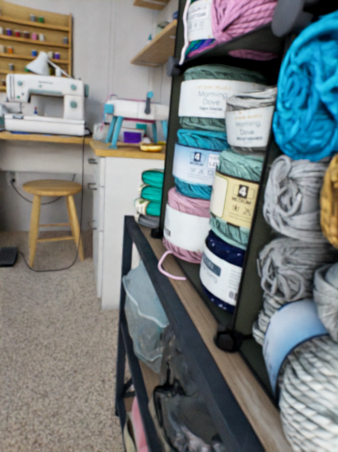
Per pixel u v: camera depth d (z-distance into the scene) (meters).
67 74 1.776
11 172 2.033
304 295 0.252
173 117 0.525
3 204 2.090
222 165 0.345
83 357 1.106
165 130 1.285
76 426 0.851
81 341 1.183
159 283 0.422
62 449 0.792
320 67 0.184
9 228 2.156
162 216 0.583
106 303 1.371
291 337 0.220
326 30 0.188
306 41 0.198
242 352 0.301
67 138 1.512
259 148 0.307
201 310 0.370
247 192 0.307
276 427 0.230
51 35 1.828
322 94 0.183
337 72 0.178
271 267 0.262
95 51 1.935
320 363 0.191
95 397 0.950
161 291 0.405
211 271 0.363
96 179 1.388
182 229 0.469
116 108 1.220
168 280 0.432
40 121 1.545
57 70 1.588
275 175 0.240
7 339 1.148
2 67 1.812
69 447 0.796
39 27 1.784
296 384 0.192
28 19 1.769
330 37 0.199
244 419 0.235
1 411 0.873
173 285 0.421
